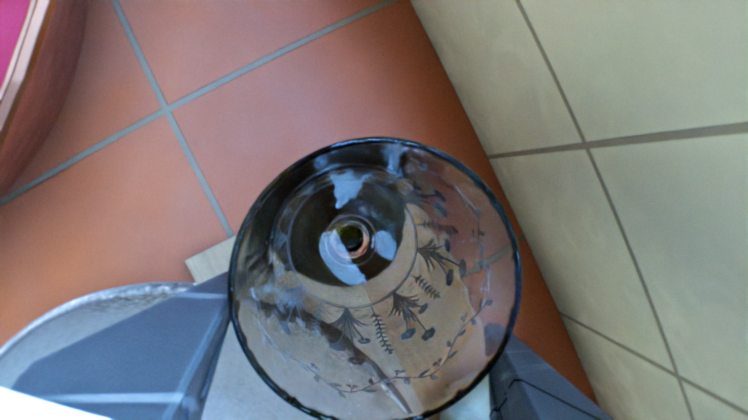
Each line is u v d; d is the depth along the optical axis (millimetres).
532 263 269
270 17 246
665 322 166
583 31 135
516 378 105
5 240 233
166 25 239
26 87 124
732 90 95
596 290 210
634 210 154
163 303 99
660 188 136
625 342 205
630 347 203
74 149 236
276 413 237
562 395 101
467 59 222
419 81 257
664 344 173
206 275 244
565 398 100
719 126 104
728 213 113
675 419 190
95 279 240
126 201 240
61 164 235
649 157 134
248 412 243
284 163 250
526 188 232
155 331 89
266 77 247
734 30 88
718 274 127
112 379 74
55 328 176
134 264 242
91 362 76
